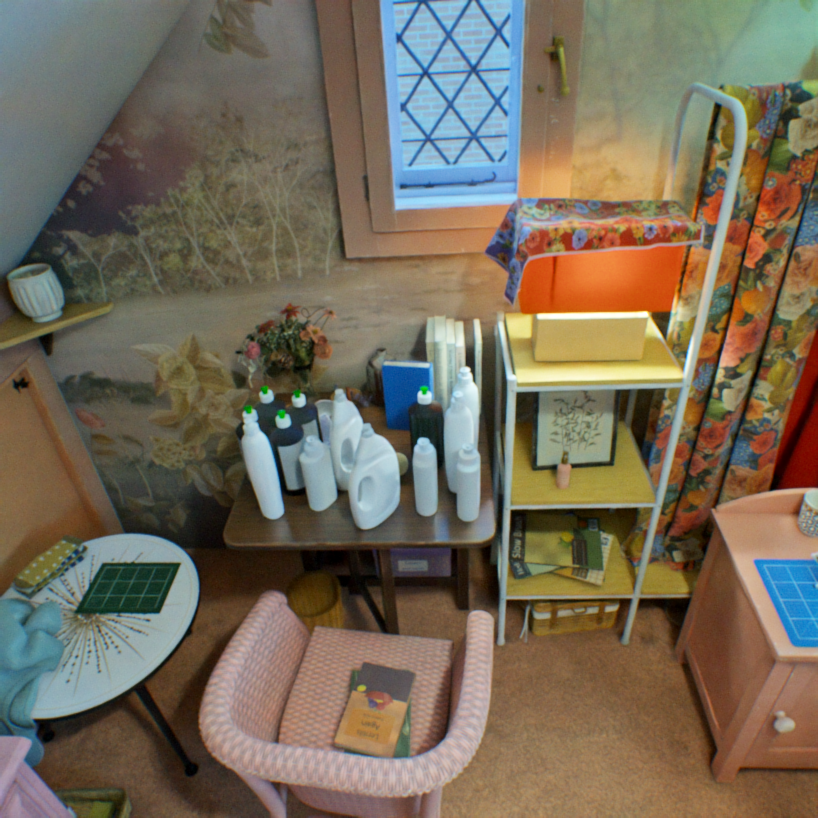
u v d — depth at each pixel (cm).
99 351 196.7
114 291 184.3
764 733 150.7
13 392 188.0
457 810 164.7
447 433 144.8
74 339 194.5
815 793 161.8
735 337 150.4
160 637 158.9
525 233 129.7
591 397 168.3
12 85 94.2
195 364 198.0
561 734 179.5
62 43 98.7
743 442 169.9
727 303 150.1
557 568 193.7
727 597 160.0
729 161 129.7
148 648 156.4
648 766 170.6
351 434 152.3
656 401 170.9
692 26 139.5
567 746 176.6
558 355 150.5
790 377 157.6
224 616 220.8
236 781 174.2
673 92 147.5
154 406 208.4
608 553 198.1
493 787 168.9
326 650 159.9
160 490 230.8
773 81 145.1
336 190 164.6
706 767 169.3
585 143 155.1
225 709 121.8
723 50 141.9
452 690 146.6
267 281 180.5
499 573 198.7
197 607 166.3
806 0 135.4
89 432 216.1
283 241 173.3
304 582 206.6
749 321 147.3
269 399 157.3
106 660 154.1
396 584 213.4
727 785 165.1
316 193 165.2
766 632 133.2
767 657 137.1
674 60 143.6
